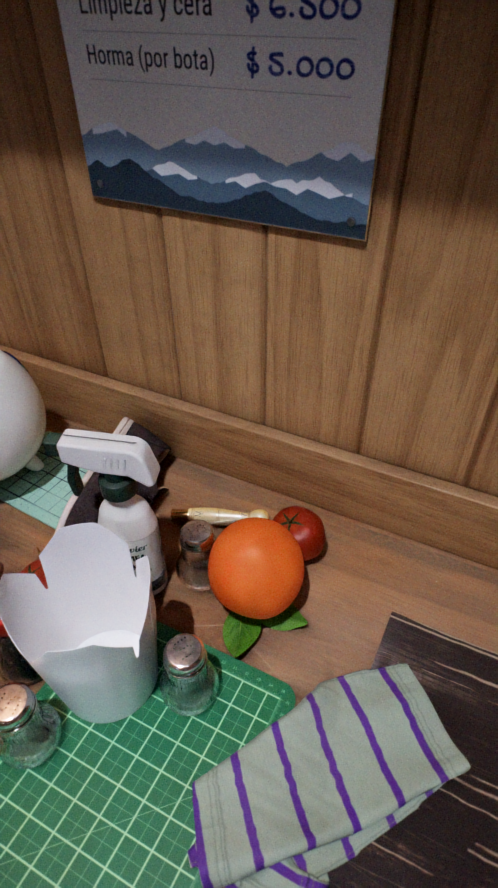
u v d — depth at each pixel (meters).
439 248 0.466
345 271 0.516
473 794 0.457
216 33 0.440
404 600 0.598
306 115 0.446
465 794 0.457
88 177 0.586
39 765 0.478
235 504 0.707
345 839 0.434
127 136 0.530
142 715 0.508
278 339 0.598
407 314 0.513
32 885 0.416
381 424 0.602
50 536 0.673
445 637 0.562
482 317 0.483
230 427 0.687
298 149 0.465
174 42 0.459
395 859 0.426
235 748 0.486
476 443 0.564
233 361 0.646
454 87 0.395
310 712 0.495
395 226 0.474
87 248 0.646
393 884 0.414
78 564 0.507
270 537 0.532
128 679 0.460
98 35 0.485
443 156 0.424
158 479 0.744
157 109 0.500
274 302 0.572
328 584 0.615
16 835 0.440
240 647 0.545
